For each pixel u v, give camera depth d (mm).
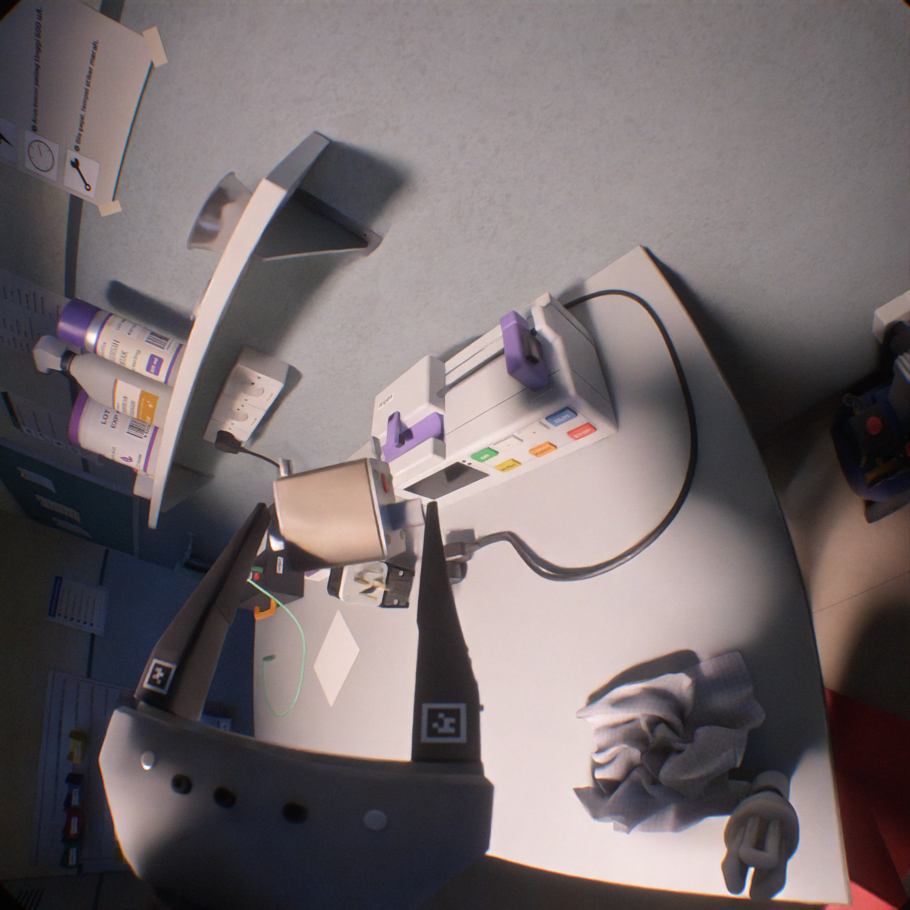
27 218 235
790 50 166
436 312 508
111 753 63
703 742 181
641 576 299
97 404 459
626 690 251
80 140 196
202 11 145
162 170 265
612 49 212
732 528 253
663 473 315
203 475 830
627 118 275
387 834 61
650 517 311
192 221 332
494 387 381
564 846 227
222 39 172
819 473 754
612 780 233
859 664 511
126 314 415
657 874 163
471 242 418
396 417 437
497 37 211
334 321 504
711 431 291
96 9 111
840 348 550
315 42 198
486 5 183
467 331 541
